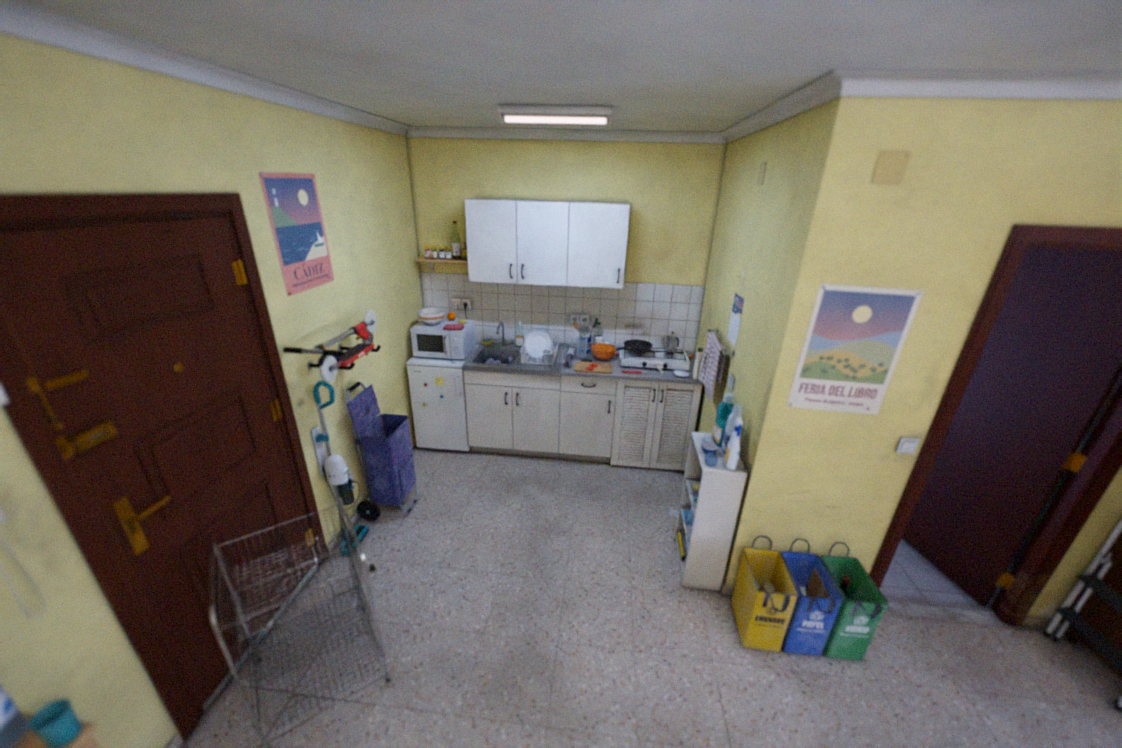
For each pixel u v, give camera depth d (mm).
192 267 1761
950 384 1978
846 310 1907
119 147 1472
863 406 2071
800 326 1956
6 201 1198
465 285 3882
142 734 1683
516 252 3422
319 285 2537
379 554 2822
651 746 1888
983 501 2552
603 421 3610
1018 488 2377
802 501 2313
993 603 2566
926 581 2748
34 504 1312
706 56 1433
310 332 2489
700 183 3378
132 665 1629
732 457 2287
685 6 1053
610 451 3717
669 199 3445
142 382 1598
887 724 1994
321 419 2528
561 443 3736
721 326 3070
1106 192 1644
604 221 3266
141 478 1618
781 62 1473
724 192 3238
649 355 3659
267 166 2102
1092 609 2266
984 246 1757
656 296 3746
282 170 2199
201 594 1893
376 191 3080
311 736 1886
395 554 2825
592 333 3934
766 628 2241
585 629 2382
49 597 1363
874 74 1544
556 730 1934
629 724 1964
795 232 1939
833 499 2289
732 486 2339
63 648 1409
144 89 1537
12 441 1253
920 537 2945
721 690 2109
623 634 2361
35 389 1294
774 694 2099
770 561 2424
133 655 1630
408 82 1931
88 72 1373
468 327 3703
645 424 3590
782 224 2094
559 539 2987
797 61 1456
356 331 2601
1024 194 1674
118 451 1534
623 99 2149
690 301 3732
